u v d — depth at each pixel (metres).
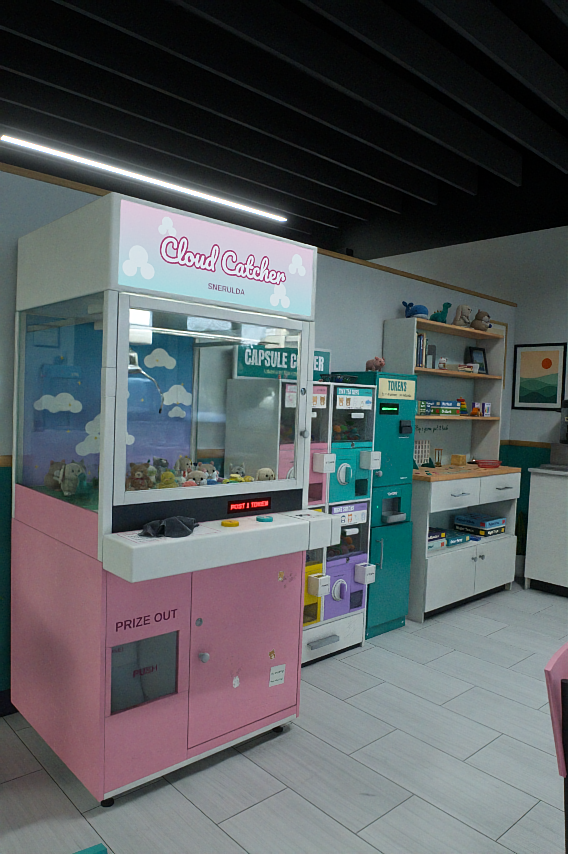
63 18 3.253
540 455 4.951
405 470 3.589
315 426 3.111
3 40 3.432
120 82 3.929
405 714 2.617
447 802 2.029
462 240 5.471
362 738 2.415
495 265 5.236
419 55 3.378
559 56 3.601
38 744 2.272
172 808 1.949
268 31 3.170
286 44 3.257
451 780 2.153
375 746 2.360
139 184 5.416
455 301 4.493
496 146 4.747
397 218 6.001
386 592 3.509
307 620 3.050
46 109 4.022
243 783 2.098
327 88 4.048
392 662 3.150
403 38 3.277
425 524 3.707
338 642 3.192
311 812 1.958
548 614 3.964
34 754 2.206
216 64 3.450
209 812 1.938
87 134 4.639
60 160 4.919
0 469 2.415
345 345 3.722
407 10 3.247
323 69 3.452
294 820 1.917
